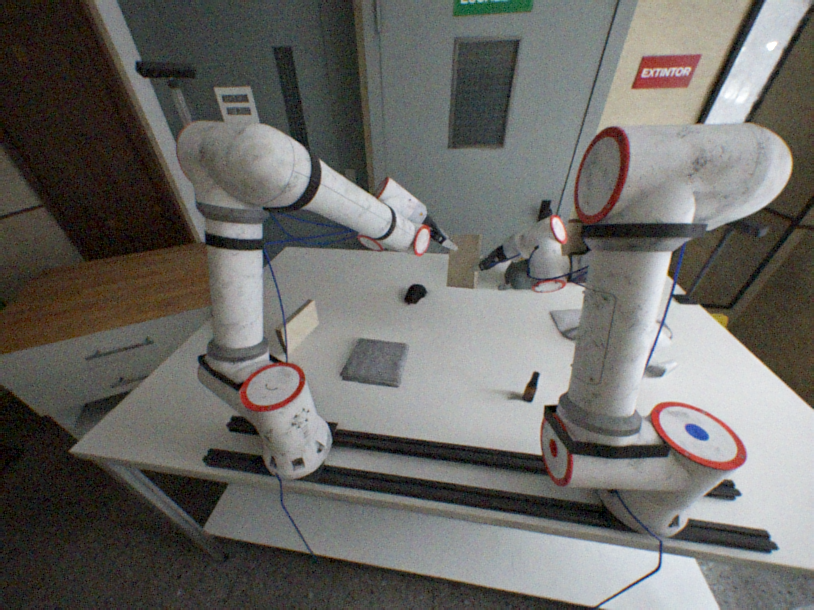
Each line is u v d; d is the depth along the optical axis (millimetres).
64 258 2233
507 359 954
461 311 1161
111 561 1310
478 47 1277
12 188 1947
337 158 1751
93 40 1453
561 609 1158
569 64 1258
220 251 528
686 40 1186
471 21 1225
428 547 1130
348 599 1194
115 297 1245
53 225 2158
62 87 1605
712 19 1145
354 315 1156
